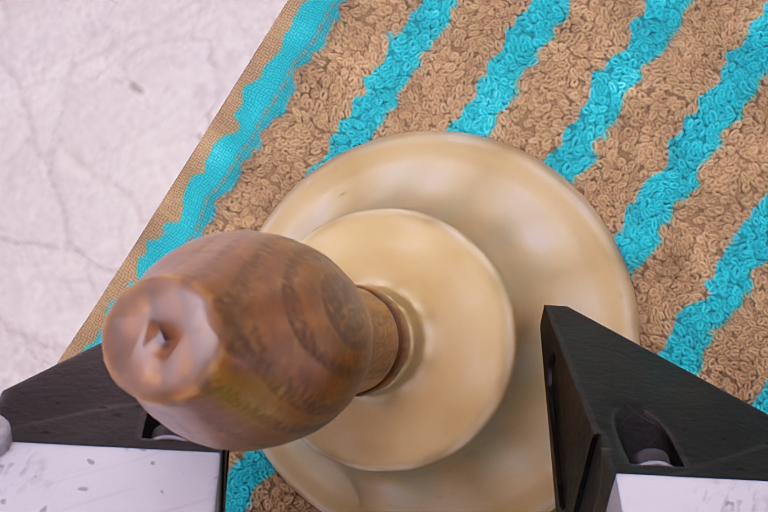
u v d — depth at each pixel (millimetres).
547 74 303
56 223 326
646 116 299
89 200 325
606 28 302
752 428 221
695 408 226
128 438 202
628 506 196
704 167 297
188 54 322
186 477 194
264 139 314
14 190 328
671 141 298
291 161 313
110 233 323
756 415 226
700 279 296
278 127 313
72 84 327
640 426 222
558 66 303
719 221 296
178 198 317
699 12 298
